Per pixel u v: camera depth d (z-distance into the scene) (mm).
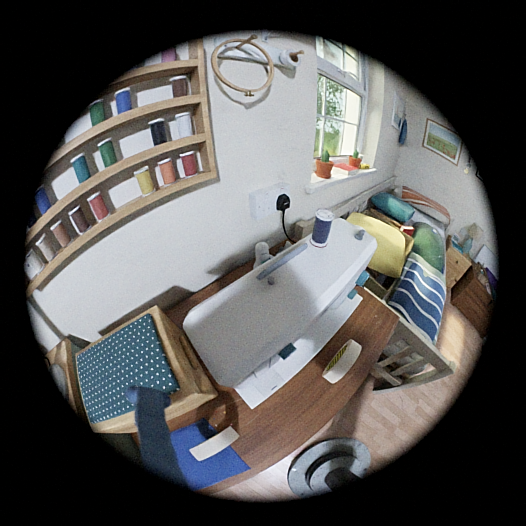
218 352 168
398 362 572
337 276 233
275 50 184
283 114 368
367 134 849
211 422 285
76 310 271
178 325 468
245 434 267
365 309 482
